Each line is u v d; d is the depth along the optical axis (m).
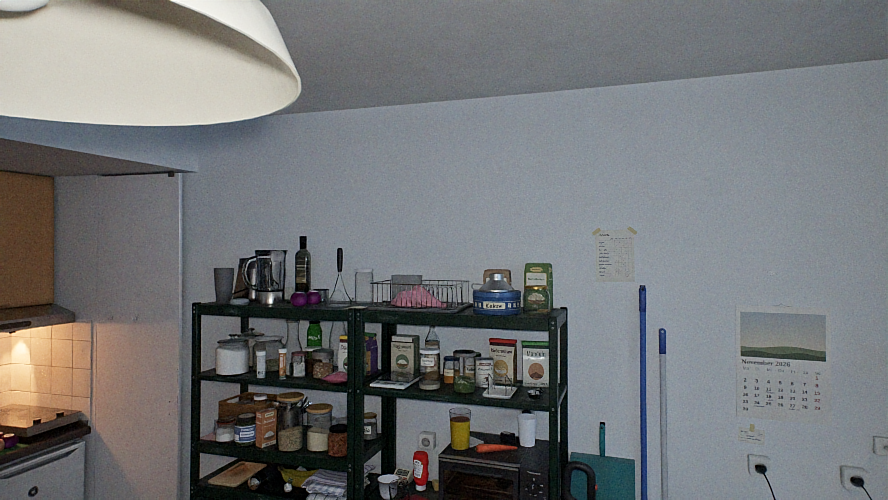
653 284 2.266
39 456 2.875
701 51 1.919
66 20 0.465
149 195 2.996
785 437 2.123
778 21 1.676
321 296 2.518
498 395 2.156
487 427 2.483
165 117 0.525
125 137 2.565
